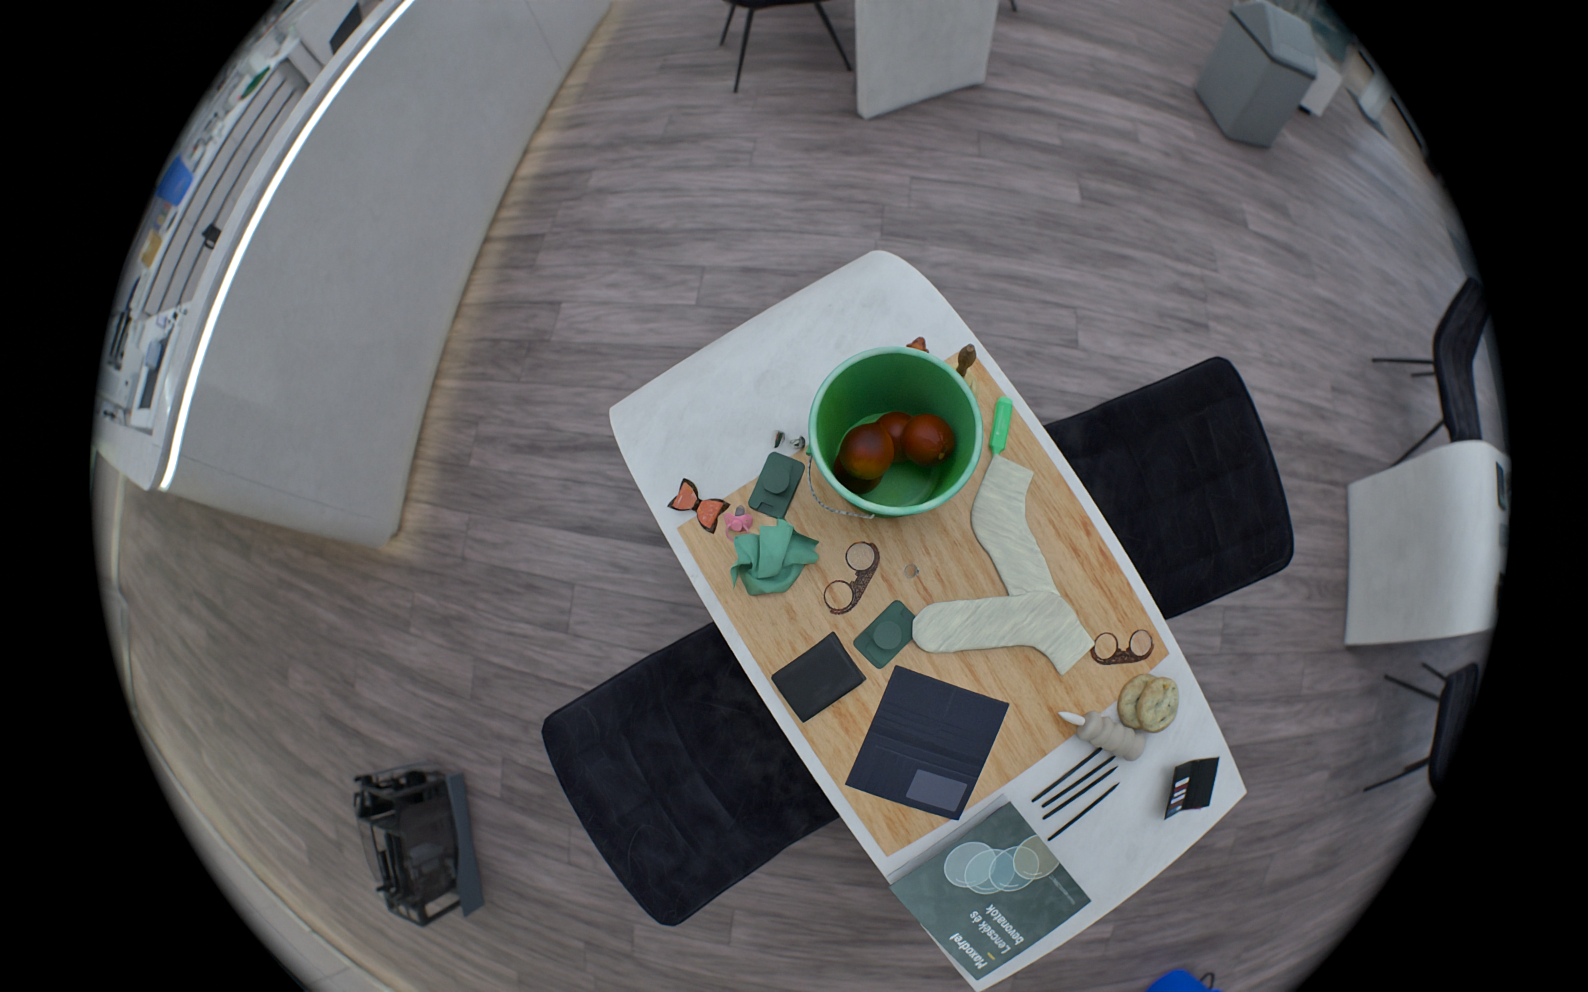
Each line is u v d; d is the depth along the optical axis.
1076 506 0.886
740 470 0.943
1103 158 1.891
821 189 1.924
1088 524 0.878
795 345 0.993
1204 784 0.753
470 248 1.880
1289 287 1.718
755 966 1.379
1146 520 1.113
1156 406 1.012
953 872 0.738
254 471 1.049
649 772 0.942
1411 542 1.109
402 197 1.439
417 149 1.429
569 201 2.016
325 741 1.622
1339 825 1.221
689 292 1.869
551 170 2.070
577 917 1.444
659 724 1.037
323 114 0.967
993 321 1.765
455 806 1.467
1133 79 2.000
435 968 1.380
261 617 1.761
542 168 2.080
